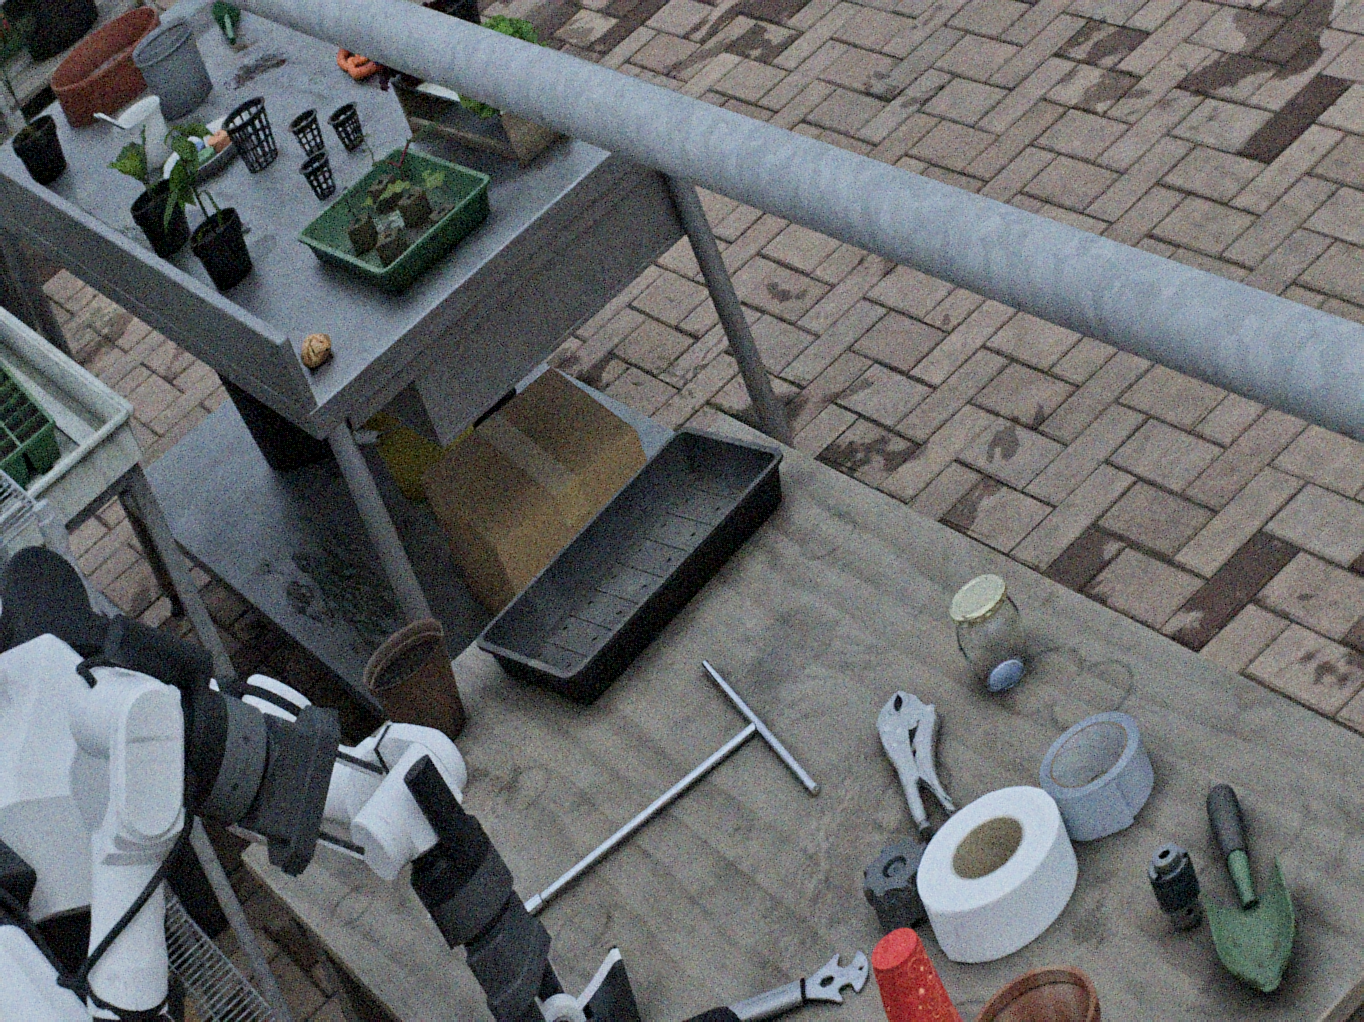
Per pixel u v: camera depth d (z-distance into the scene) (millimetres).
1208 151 6389
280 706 3706
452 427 5284
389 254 5341
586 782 4042
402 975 3930
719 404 6611
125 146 5924
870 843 3660
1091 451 5804
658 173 5384
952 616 3728
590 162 5280
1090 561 5556
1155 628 5329
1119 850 3435
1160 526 5530
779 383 6558
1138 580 5447
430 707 4242
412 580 5253
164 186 5936
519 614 4344
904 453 6120
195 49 6423
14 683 3485
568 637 4319
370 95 5997
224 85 6438
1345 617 5099
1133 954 3303
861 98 7344
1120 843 3442
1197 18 6825
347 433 5164
